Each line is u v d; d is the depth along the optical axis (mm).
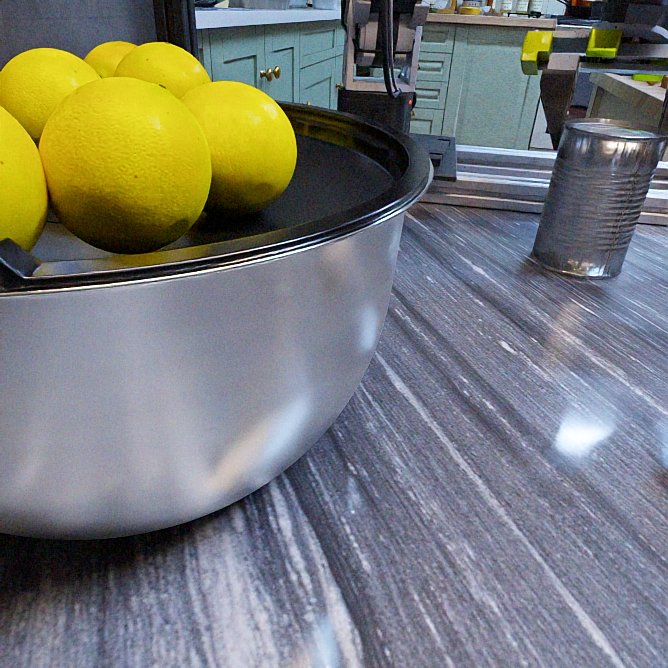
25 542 211
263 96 172
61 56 206
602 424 287
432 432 276
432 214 568
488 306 396
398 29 555
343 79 627
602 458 265
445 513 232
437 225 540
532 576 208
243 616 190
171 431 143
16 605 189
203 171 144
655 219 565
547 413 293
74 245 164
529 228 544
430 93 3196
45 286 104
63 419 130
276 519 226
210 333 132
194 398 140
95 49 256
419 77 3163
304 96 1966
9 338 115
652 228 560
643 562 215
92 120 126
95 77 214
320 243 129
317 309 152
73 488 145
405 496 239
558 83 441
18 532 168
